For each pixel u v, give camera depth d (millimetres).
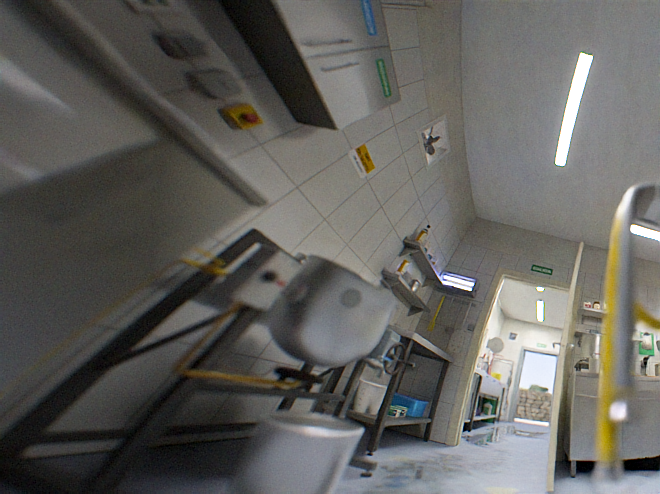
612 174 2465
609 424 477
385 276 1184
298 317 342
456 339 1834
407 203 1319
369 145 785
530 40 1264
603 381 551
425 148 1327
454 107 1486
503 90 1568
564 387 2136
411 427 1202
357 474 415
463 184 2194
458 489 650
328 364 432
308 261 423
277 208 375
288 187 403
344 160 651
